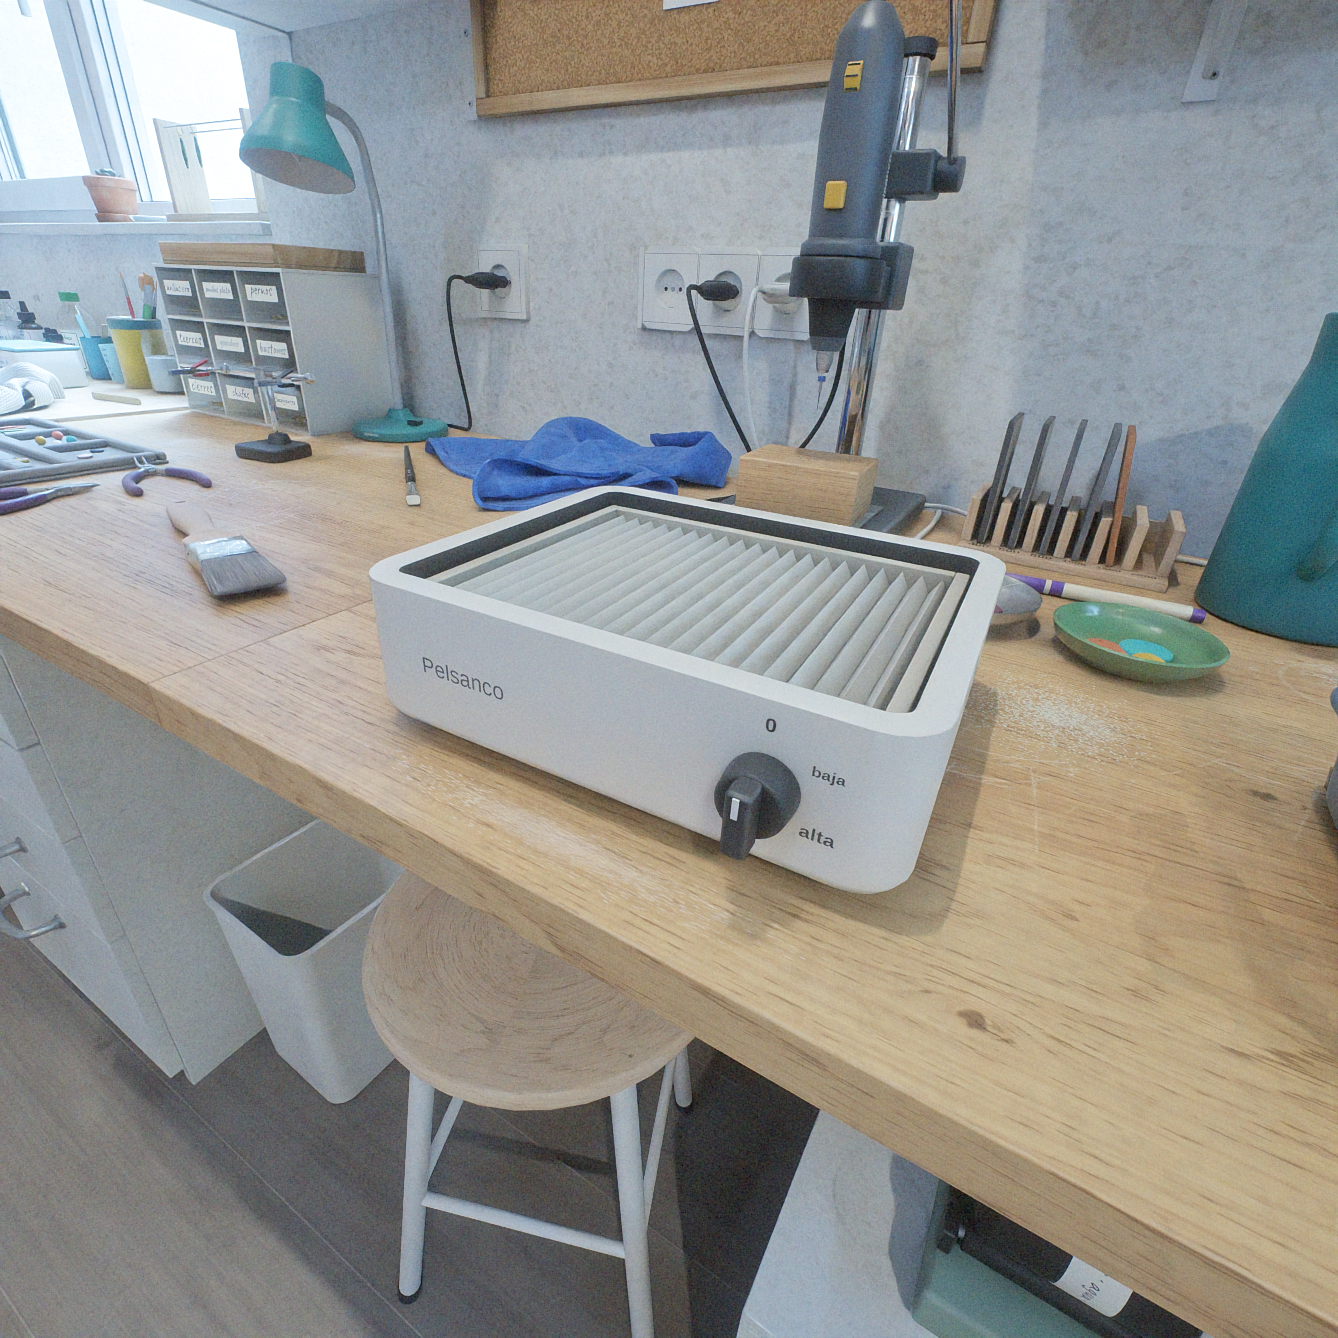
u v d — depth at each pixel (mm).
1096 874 257
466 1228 787
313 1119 882
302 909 947
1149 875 258
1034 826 280
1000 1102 181
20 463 669
